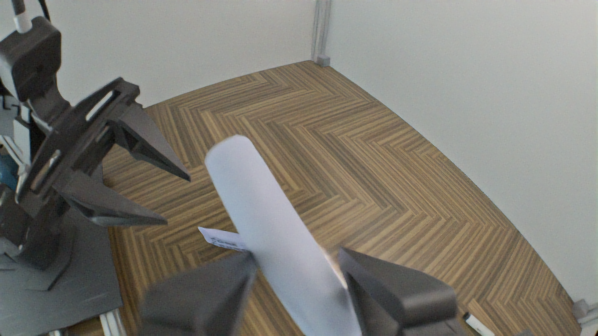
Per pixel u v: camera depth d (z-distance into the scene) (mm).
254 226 121
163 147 177
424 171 596
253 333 337
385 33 652
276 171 565
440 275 412
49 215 128
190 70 718
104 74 546
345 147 632
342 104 760
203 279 81
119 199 141
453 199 540
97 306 288
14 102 131
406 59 632
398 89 705
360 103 772
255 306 369
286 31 813
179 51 652
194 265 406
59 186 122
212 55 727
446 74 543
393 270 88
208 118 677
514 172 459
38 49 87
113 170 529
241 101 738
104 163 541
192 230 452
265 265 118
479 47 432
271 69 885
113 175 519
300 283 111
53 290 278
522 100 388
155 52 608
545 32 278
